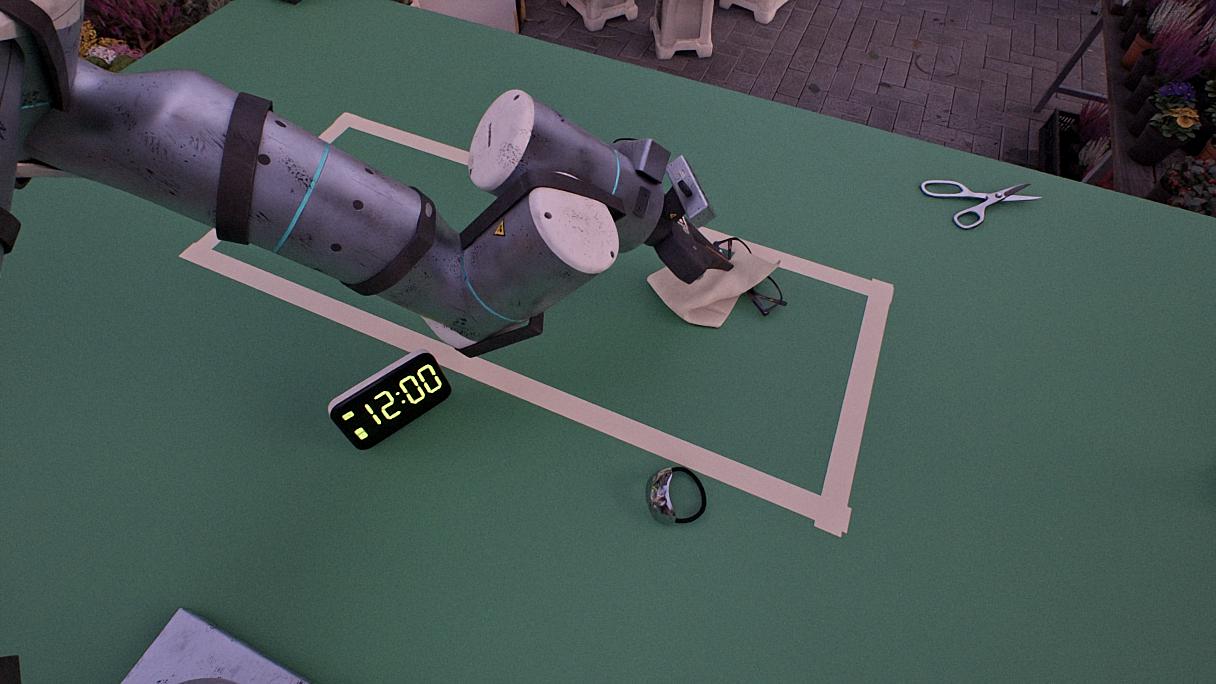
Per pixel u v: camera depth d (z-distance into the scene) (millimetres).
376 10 1197
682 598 577
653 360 732
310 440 665
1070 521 625
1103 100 2392
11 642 547
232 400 692
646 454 661
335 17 1180
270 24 1161
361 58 1099
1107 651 556
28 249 821
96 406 685
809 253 837
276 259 817
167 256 817
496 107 527
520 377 715
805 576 590
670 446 667
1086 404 705
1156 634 564
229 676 519
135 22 1879
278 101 1020
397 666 541
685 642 555
